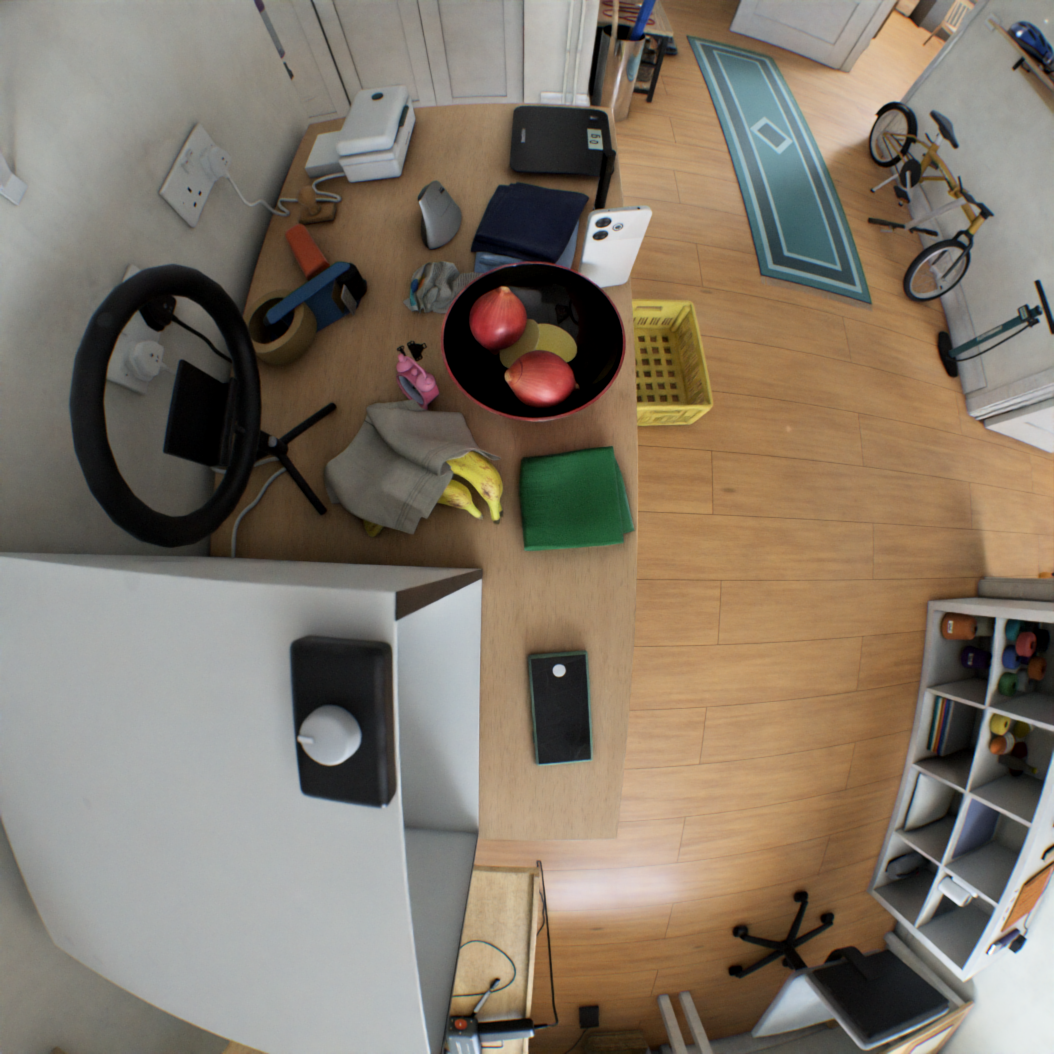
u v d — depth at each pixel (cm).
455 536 58.3
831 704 145.2
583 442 58.8
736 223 154.6
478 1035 58.9
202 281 30.9
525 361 49.7
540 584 58.0
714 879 141.9
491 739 57.0
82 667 17.9
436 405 59.1
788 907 140.5
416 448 51.1
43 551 30.0
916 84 108.4
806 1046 112.9
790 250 153.5
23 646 17.9
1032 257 91.5
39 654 17.9
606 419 59.0
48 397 28.9
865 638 146.4
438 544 58.2
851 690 145.4
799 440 149.9
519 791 56.6
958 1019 63.5
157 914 17.1
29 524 28.1
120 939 16.8
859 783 143.4
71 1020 13.9
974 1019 58.3
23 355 24.6
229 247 54.4
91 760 17.6
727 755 144.6
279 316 53.8
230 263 55.8
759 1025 95.2
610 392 59.1
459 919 37.7
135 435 43.1
